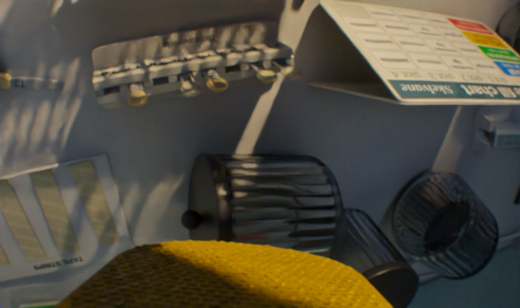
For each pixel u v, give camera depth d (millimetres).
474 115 421
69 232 327
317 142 369
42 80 260
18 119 269
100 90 252
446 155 438
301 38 311
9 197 292
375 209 443
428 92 232
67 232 327
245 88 319
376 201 437
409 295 378
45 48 252
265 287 131
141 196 339
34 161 290
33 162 290
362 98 360
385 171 417
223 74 275
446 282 570
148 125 308
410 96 224
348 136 377
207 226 290
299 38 311
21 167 289
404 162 420
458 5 340
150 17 267
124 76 253
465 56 284
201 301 111
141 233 359
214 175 275
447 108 401
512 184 524
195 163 325
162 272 135
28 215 307
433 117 401
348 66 338
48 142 287
